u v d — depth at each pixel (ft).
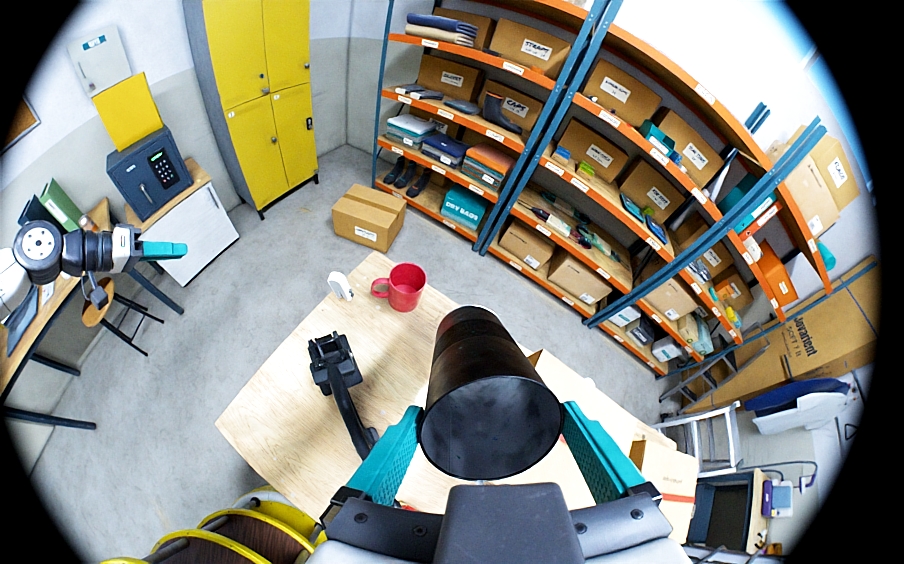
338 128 6.896
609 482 0.207
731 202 2.119
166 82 1.763
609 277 4.205
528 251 5.229
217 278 4.066
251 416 1.172
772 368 2.005
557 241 4.443
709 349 3.395
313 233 5.250
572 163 3.762
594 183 3.527
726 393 3.198
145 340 2.808
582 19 1.765
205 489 1.960
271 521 1.389
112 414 1.697
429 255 5.589
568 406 0.439
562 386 1.164
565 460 0.930
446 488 1.208
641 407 4.423
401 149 4.903
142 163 1.725
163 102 1.962
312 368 1.252
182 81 2.038
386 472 0.297
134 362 2.477
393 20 3.760
